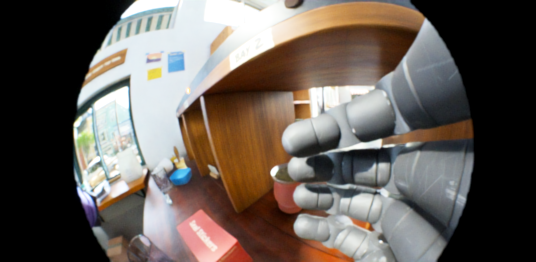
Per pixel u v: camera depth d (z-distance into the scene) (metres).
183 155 0.805
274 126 0.346
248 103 0.265
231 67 0.102
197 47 0.681
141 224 0.442
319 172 0.079
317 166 0.080
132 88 0.377
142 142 0.528
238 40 0.088
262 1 0.953
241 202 0.286
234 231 0.229
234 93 0.233
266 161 0.340
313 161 0.082
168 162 0.533
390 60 0.055
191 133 0.427
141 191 0.505
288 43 0.061
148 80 0.466
